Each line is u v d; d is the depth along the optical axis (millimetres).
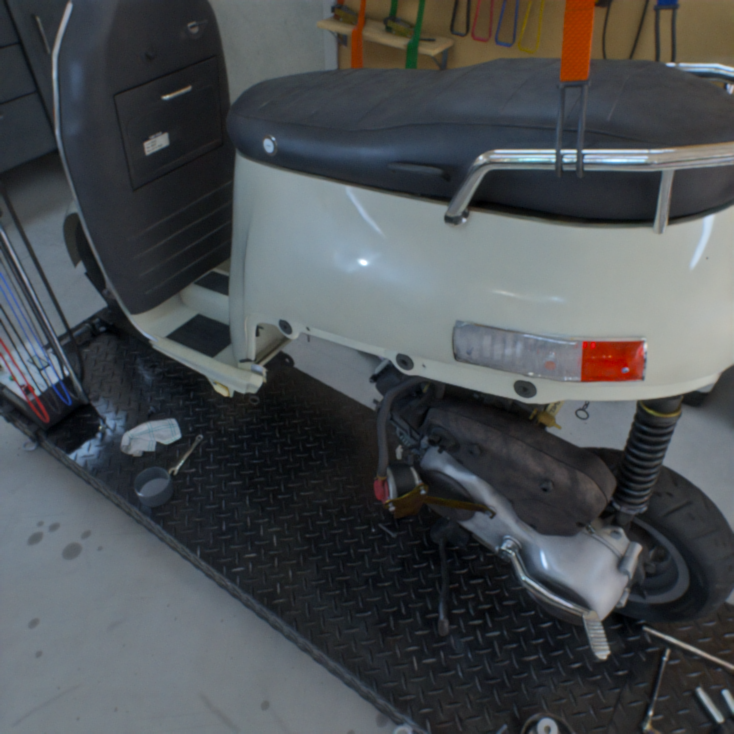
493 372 846
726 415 1963
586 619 981
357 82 945
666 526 1035
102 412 1687
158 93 1179
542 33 1935
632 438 934
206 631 1457
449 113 743
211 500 1496
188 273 1530
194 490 1516
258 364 1376
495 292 759
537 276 729
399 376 1159
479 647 1260
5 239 1294
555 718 1138
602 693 1200
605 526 1072
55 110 1116
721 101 688
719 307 697
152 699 1351
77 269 2458
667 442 915
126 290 1420
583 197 686
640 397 794
